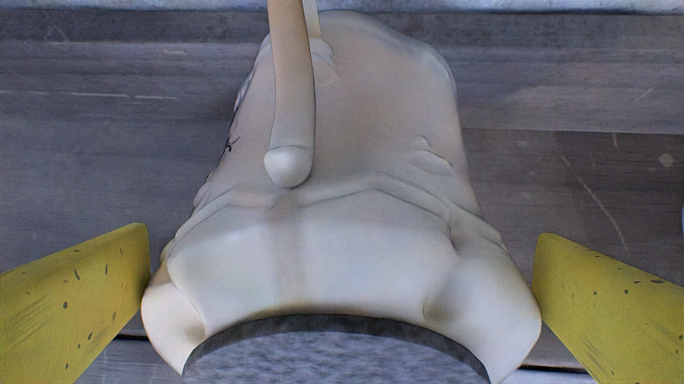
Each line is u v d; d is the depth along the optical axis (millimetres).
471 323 96
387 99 124
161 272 109
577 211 264
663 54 214
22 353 70
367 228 88
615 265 89
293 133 101
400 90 128
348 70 129
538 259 113
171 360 114
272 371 99
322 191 94
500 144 280
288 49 109
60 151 300
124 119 304
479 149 280
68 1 246
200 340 103
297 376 101
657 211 261
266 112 127
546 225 263
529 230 263
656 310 73
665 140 274
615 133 277
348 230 88
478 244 97
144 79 262
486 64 229
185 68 250
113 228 281
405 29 227
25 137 305
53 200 289
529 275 255
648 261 253
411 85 132
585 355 91
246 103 139
